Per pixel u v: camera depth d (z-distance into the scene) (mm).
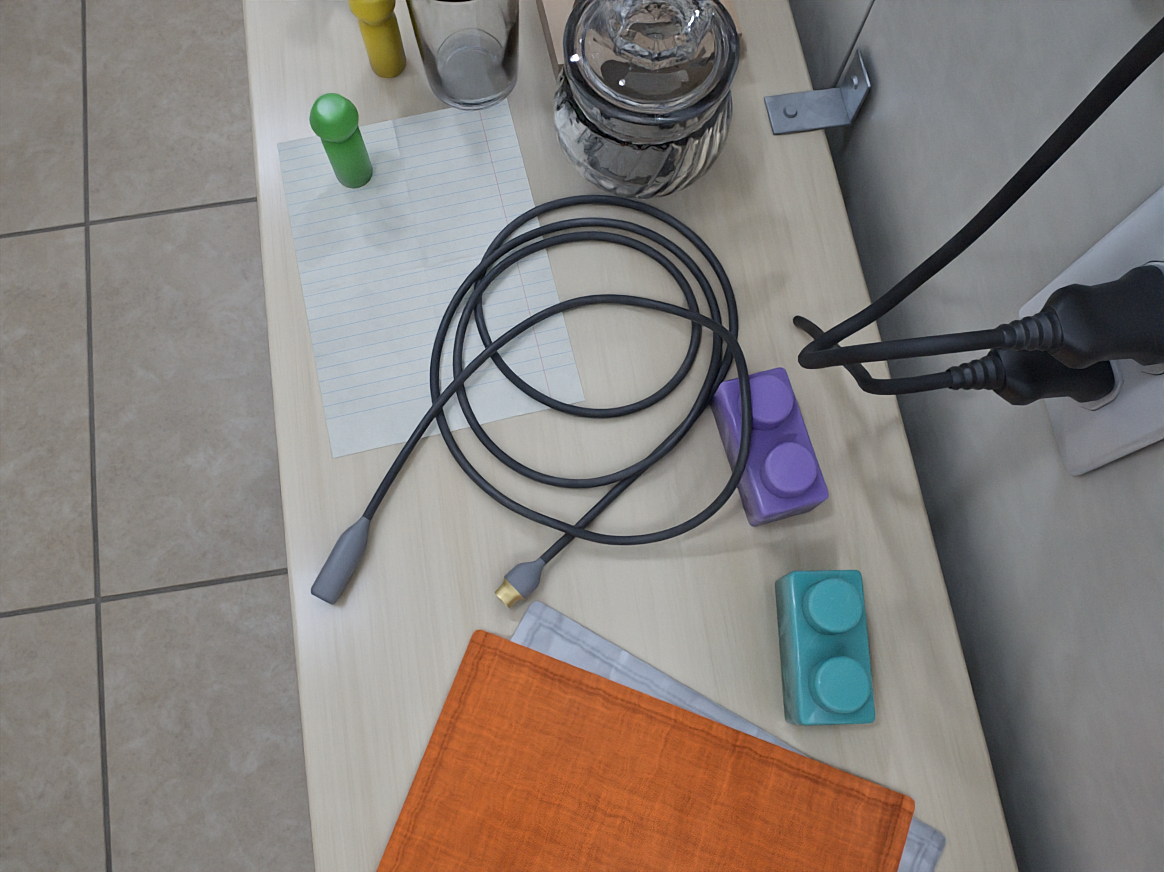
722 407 455
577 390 479
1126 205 313
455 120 520
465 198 507
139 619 1031
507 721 434
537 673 440
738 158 516
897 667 445
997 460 427
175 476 1075
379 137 516
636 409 473
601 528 461
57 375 1105
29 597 1036
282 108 520
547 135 518
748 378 435
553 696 437
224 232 1157
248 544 1056
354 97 523
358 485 465
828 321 492
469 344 485
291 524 459
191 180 1176
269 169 510
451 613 449
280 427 472
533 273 496
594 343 486
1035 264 373
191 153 1186
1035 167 267
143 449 1083
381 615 448
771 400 435
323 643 444
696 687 441
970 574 471
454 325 487
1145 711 344
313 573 453
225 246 1152
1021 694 436
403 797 426
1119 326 287
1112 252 316
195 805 981
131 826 975
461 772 428
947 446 475
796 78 531
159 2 1246
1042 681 416
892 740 436
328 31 534
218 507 1066
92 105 1202
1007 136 378
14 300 1129
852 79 503
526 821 422
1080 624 379
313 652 443
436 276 495
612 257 499
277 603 1039
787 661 431
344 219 503
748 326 490
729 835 422
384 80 526
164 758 993
